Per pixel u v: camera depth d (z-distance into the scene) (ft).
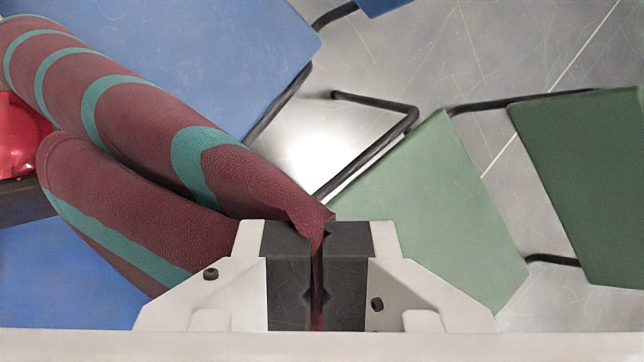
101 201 0.585
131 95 0.641
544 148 3.029
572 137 2.867
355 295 0.353
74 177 0.622
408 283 0.312
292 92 3.004
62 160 0.644
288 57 2.902
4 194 1.233
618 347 0.226
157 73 2.607
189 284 0.309
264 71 2.848
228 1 2.734
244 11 2.775
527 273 3.844
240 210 0.510
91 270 1.630
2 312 1.530
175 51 2.637
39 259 1.562
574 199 3.119
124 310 1.680
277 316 0.359
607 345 0.228
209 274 0.311
